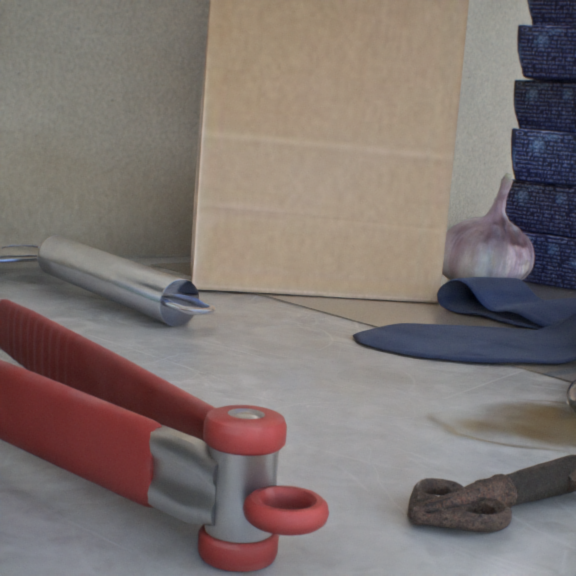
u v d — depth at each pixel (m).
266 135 0.494
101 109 0.588
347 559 0.202
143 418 0.202
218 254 0.503
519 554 0.211
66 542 0.198
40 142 0.567
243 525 0.189
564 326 0.453
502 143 0.835
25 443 0.231
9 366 0.233
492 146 0.828
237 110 0.489
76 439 0.216
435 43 0.495
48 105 0.565
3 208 0.562
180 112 0.624
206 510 0.190
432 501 0.221
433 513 0.217
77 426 0.215
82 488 0.228
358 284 0.517
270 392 0.325
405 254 0.516
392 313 0.485
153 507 0.204
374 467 0.259
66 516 0.211
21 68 0.549
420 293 0.522
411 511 0.219
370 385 0.344
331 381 0.346
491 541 0.217
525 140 0.604
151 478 0.201
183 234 0.648
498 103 0.820
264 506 0.179
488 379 0.368
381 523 0.222
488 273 0.558
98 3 0.569
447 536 0.218
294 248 0.508
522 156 0.606
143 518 0.214
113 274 0.432
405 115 0.501
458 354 0.395
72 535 0.202
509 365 0.394
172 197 0.635
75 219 0.594
